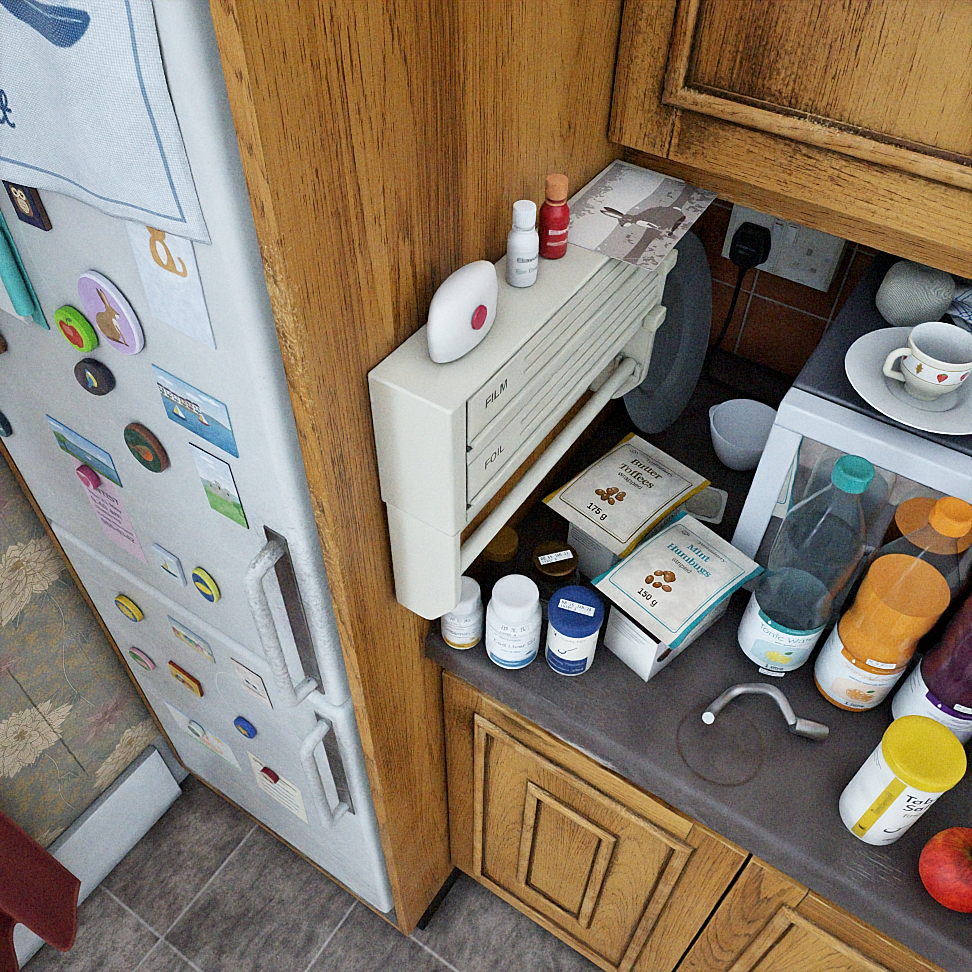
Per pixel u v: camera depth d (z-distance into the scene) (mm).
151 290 604
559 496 989
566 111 732
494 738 1106
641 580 878
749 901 988
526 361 690
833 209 741
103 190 527
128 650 1335
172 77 457
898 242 777
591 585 1024
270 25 432
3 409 951
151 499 867
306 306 549
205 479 756
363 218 560
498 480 735
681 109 760
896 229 722
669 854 1025
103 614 1281
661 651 907
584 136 781
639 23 734
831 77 678
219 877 1676
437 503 697
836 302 1169
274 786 1354
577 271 730
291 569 774
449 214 645
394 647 912
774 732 903
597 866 1159
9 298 733
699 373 1246
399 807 1166
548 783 1100
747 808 849
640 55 751
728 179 830
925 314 855
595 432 1195
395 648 916
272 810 1477
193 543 879
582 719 910
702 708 920
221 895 1654
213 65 456
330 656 878
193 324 601
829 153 714
